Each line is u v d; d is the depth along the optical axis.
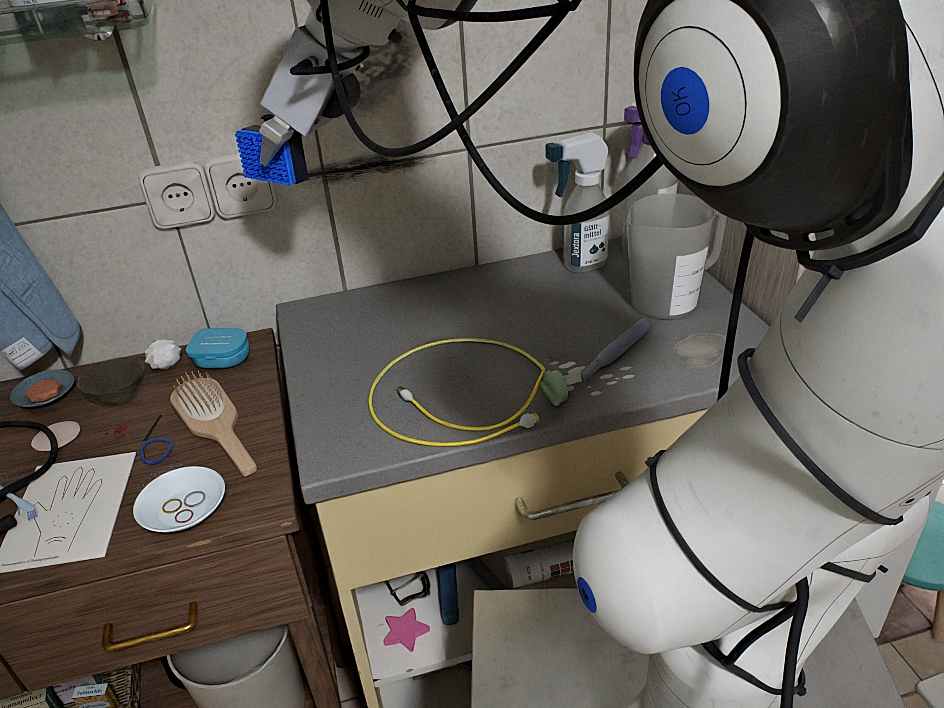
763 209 0.282
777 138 0.255
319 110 0.721
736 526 0.422
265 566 0.844
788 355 0.361
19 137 0.905
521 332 0.998
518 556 1.161
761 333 0.959
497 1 0.962
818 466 0.369
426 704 1.358
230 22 0.896
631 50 1.044
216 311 1.096
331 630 1.477
